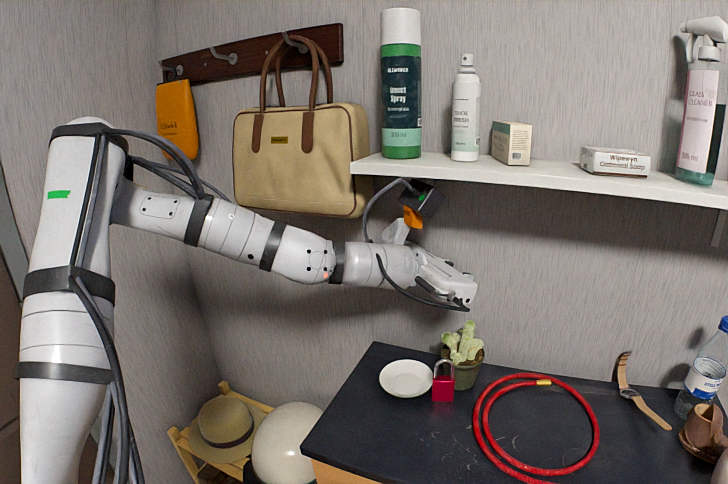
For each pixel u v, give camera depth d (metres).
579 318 0.657
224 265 0.958
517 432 0.564
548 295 0.665
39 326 0.227
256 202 0.686
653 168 0.523
